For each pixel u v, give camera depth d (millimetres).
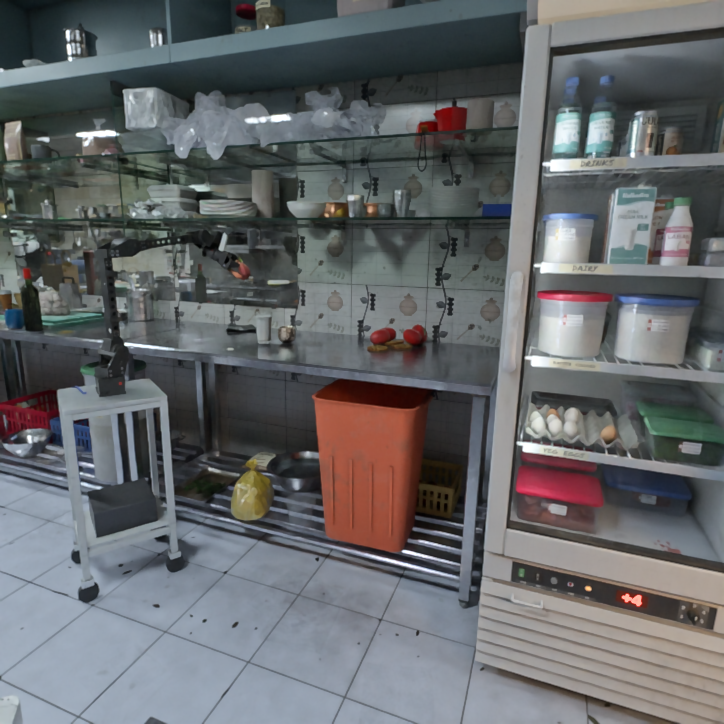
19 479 2705
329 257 2422
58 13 2703
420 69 2055
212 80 2239
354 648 1600
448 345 2205
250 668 1516
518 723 1355
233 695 1423
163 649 1581
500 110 2018
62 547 2104
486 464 2257
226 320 2719
